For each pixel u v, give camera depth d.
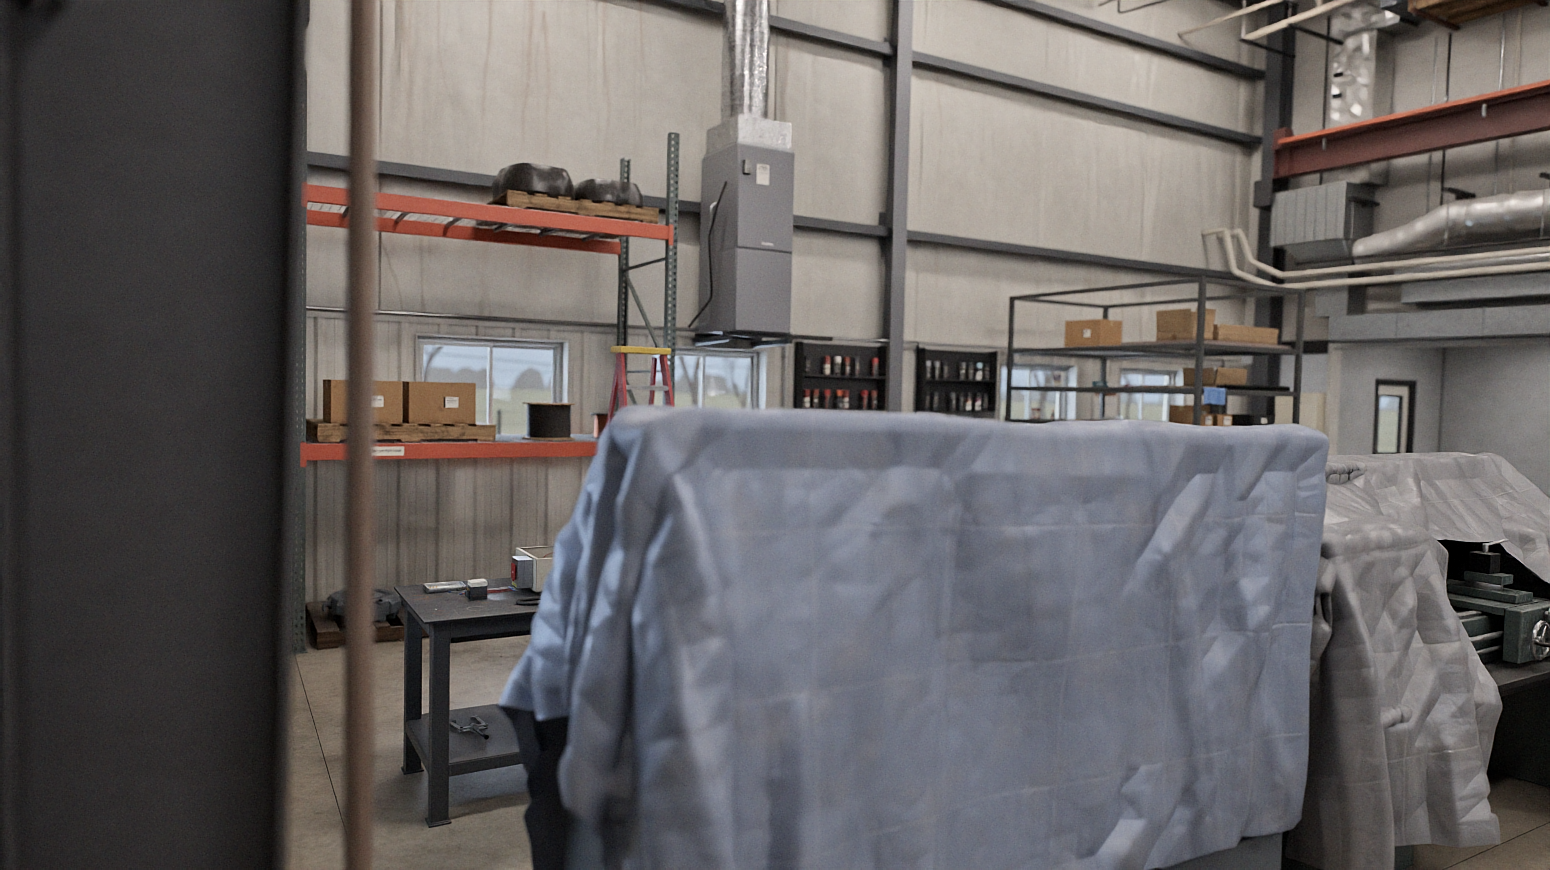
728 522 2.175
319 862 3.641
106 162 1.439
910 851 2.462
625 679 2.108
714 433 2.153
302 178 1.463
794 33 9.666
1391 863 3.348
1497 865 3.839
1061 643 2.731
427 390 6.884
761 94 8.603
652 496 2.080
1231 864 3.262
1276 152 12.384
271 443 1.567
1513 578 4.711
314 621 6.781
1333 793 3.383
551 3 8.407
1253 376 13.049
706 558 2.037
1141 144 12.262
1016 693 2.693
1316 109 12.604
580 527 2.370
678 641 1.995
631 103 8.813
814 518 2.291
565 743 2.786
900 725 2.427
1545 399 13.380
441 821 3.974
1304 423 12.524
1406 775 3.550
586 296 8.697
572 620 2.263
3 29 1.277
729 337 8.434
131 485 1.474
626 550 2.087
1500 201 10.348
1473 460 4.968
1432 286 11.039
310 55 7.471
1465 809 3.531
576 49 8.530
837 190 9.978
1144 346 9.146
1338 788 3.367
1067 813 2.818
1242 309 13.450
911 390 10.404
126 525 1.474
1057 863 2.813
